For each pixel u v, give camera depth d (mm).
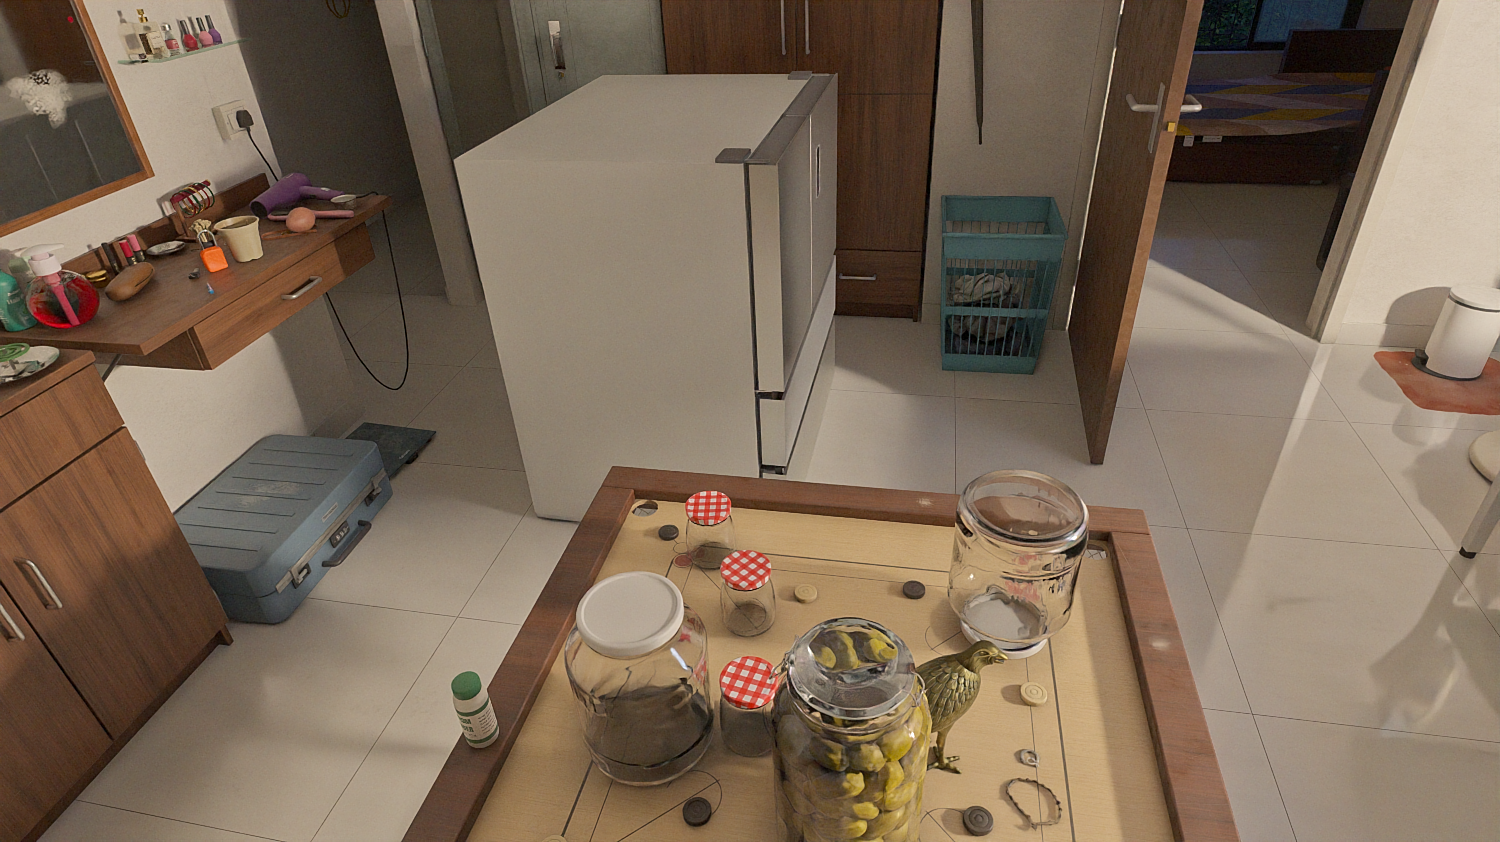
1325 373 2857
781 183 1734
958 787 936
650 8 2882
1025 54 2731
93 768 1726
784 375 1956
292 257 2003
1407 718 1710
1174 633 1080
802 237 2049
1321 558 2111
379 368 3196
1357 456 2459
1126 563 1192
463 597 2136
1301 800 1573
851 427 2710
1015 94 2802
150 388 2098
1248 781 1612
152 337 1647
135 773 1737
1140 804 909
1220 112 4622
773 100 2175
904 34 2752
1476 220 2726
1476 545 2062
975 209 2997
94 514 1642
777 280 1820
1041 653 1090
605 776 968
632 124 2026
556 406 2144
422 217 4675
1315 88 5008
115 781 1723
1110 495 2361
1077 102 2777
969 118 2871
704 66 2931
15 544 1495
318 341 2686
